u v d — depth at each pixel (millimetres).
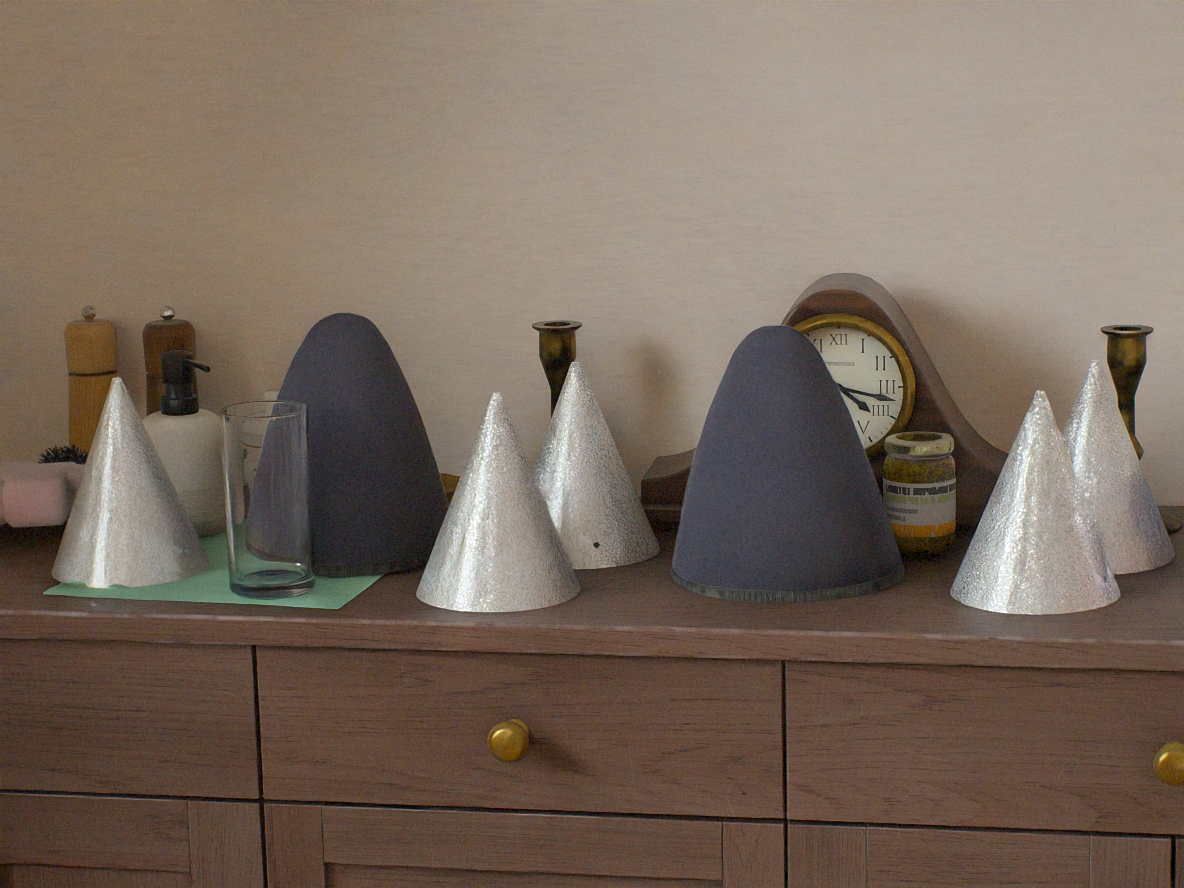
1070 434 2349
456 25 2609
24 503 2500
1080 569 2217
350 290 2678
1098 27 2502
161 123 2680
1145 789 2164
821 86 2558
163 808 2321
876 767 2201
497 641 2225
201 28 2655
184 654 2290
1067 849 2185
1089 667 2142
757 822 2230
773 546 2264
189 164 2683
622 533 2396
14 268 2736
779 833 2226
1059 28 2509
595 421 2408
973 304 2571
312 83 2645
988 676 2170
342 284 2678
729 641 2190
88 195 2708
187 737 2304
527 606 2257
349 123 2646
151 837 2328
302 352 2408
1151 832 2170
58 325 2739
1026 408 2581
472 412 2679
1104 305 2549
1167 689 2146
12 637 2303
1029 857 2192
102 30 2673
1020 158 2537
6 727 2332
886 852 2213
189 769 2309
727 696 2212
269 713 2286
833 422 2289
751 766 2219
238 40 2650
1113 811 2172
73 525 2382
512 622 2224
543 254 2636
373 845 2292
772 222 2590
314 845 2302
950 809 2196
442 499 2440
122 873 2348
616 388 2648
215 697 2292
